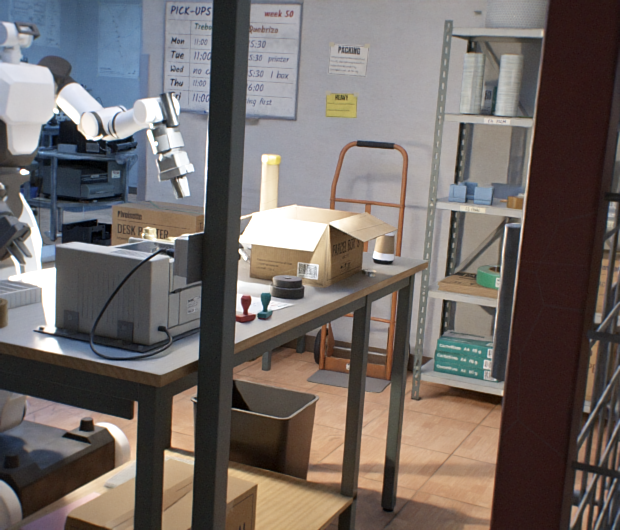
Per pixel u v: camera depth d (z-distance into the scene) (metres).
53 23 10.957
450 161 4.472
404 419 4.002
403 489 3.288
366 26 4.548
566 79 0.314
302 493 2.729
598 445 0.560
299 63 4.713
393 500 3.095
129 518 2.029
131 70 11.091
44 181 7.831
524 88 4.277
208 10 4.889
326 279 2.461
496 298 4.071
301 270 2.472
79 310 1.850
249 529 2.245
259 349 2.053
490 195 4.039
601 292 3.896
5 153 2.737
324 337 4.574
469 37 4.286
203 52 4.939
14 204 2.848
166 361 1.719
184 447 3.539
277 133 4.837
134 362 1.701
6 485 2.691
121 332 1.811
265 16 4.757
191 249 1.650
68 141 7.652
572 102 0.314
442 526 3.026
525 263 0.329
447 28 3.954
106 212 9.642
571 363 0.327
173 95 5.056
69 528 2.034
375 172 4.641
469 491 3.310
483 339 4.295
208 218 1.666
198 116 5.020
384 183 4.630
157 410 1.701
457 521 3.069
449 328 4.601
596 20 0.307
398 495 3.236
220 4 1.592
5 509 2.650
